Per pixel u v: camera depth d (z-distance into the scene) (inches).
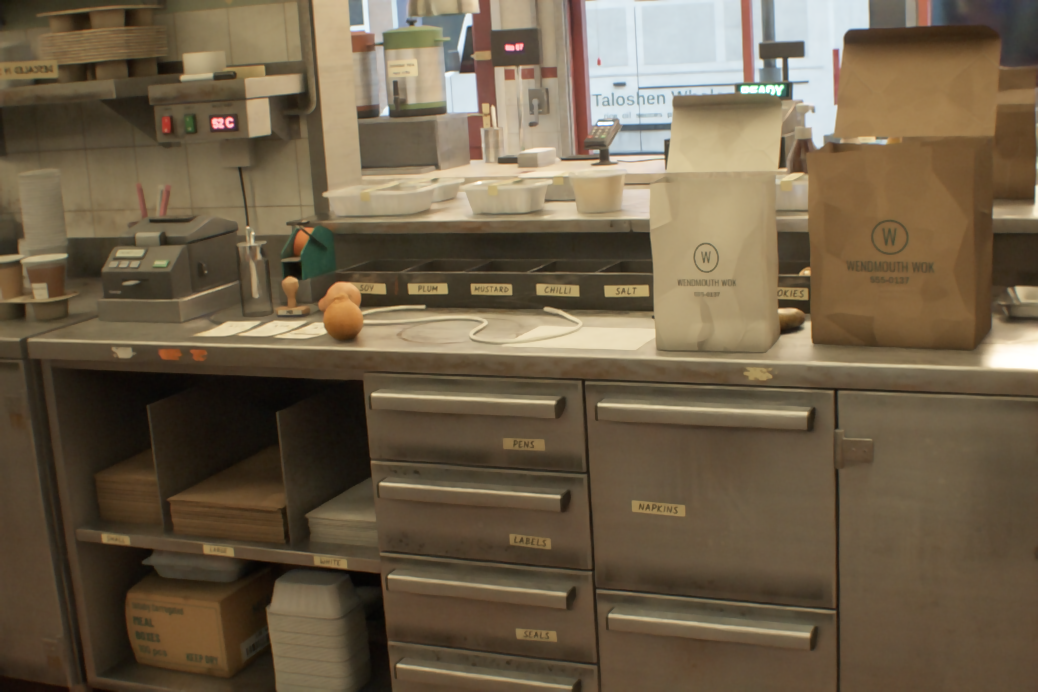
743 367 88.26
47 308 117.01
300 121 127.72
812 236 89.60
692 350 91.14
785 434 88.29
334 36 127.96
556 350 93.88
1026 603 84.89
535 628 98.23
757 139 92.13
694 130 93.79
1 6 137.63
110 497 115.06
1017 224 100.07
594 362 91.95
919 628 87.79
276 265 131.44
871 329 89.25
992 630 86.06
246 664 117.76
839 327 90.13
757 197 87.39
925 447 85.09
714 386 89.40
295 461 107.42
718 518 91.22
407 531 100.37
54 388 111.44
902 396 85.00
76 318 117.30
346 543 107.28
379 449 99.69
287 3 125.50
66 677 116.49
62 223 126.71
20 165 141.10
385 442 99.33
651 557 93.63
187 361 104.20
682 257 89.78
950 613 86.82
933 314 87.39
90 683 117.20
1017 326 92.95
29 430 111.90
